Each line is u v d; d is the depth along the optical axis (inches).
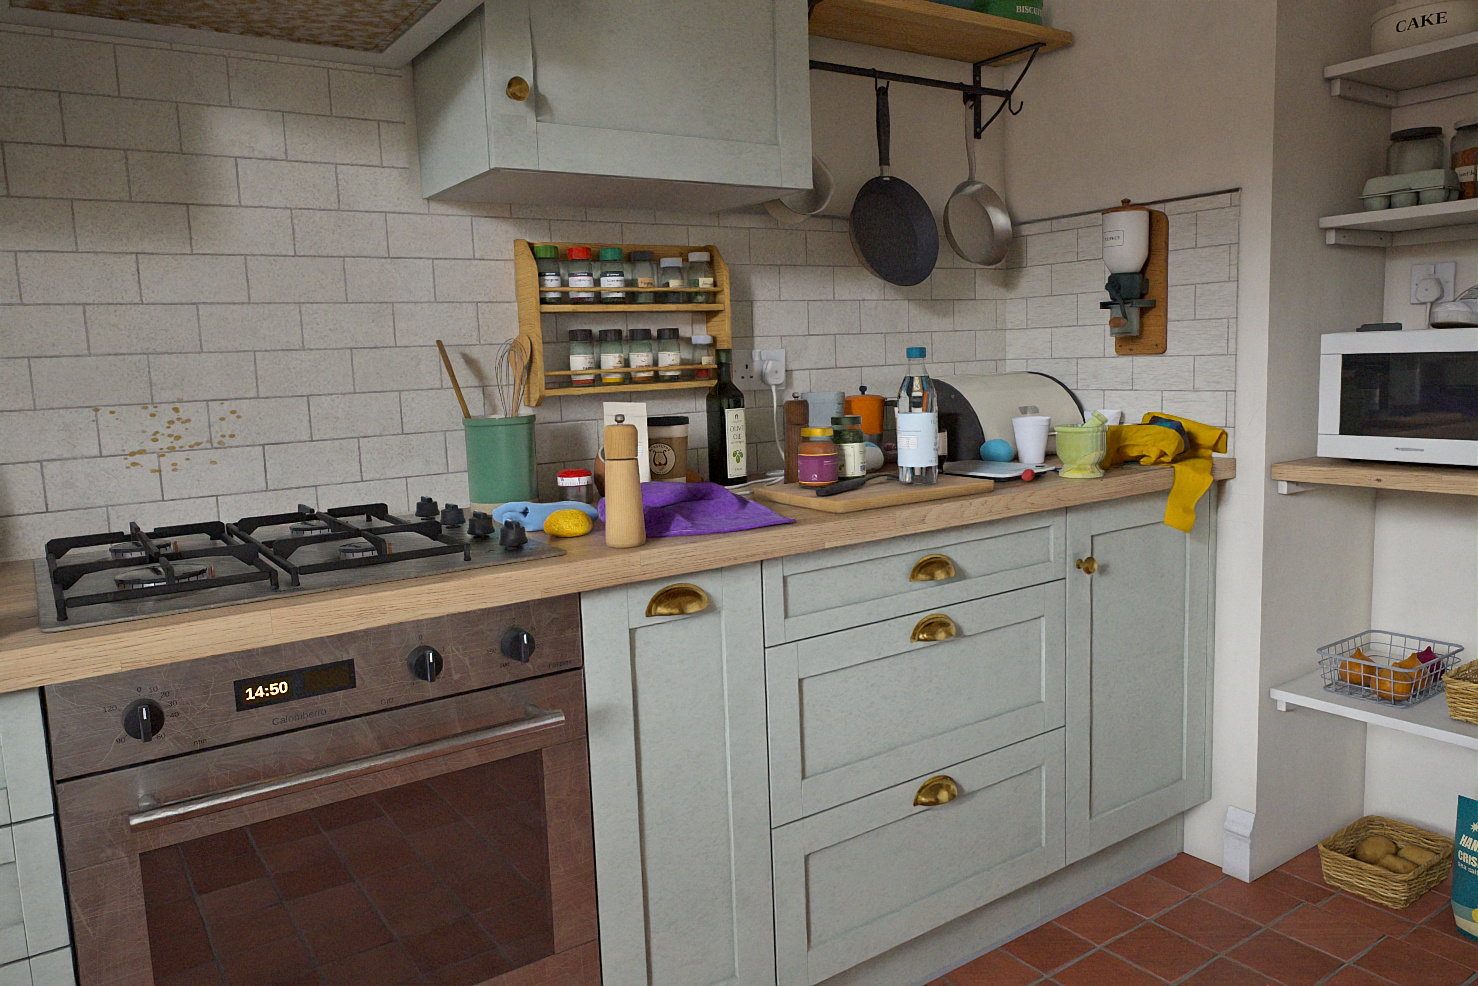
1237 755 88.93
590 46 63.62
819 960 66.74
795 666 63.61
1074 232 96.63
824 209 90.74
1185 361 88.81
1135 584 82.94
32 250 58.95
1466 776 91.72
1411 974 75.20
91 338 60.88
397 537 61.08
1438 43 77.53
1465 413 75.15
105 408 61.56
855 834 67.60
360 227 68.82
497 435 69.33
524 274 73.74
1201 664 88.62
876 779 68.25
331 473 69.08
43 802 42.15
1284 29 80.80
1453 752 92.38
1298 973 75.80
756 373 87.30
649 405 82.20
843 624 65.53
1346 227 85.99
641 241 80.60
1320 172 85.47
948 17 85.13
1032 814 78.07
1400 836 91.00
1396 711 81.13
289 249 66.50
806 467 70.71
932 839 72.17
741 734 61.72
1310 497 88.88
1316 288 86.62
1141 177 90.79
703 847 61.23
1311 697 84.94
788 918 64.97
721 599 60.11
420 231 71.05
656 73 66.29
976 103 99.71
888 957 73.90
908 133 95.45
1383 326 81.46
